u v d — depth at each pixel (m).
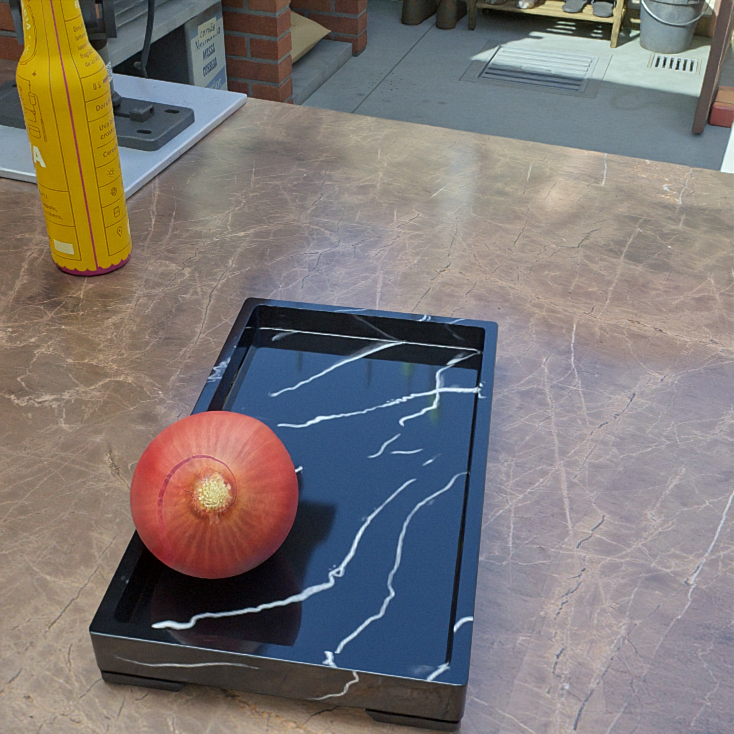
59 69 0.576
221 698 0.397
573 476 0.507
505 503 0.491
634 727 0.390
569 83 3.315
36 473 0.502
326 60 3.294
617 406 0.555
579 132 2.972
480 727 0.389
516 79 3.328
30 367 0.574
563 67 3.441
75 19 0.574
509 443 0.528
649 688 0.405
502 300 0.643
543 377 0.576
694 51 3.592
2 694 0.397
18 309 0.624
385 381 0.543
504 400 0.558
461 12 3.829
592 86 3.285
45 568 0.451
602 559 0.462
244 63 2.848
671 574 0.455
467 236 0.712
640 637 0.425
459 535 0.450
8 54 1.976
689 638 0.426
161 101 0.886
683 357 0.595
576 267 0.679
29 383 0.562
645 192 0.775
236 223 0.721
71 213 0.627
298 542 0.444
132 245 0.692
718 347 0.604
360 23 3.422
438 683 0.368
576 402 0.557
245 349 0.559
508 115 3.068
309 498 0.467
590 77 3.358
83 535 0.468
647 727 0.390
